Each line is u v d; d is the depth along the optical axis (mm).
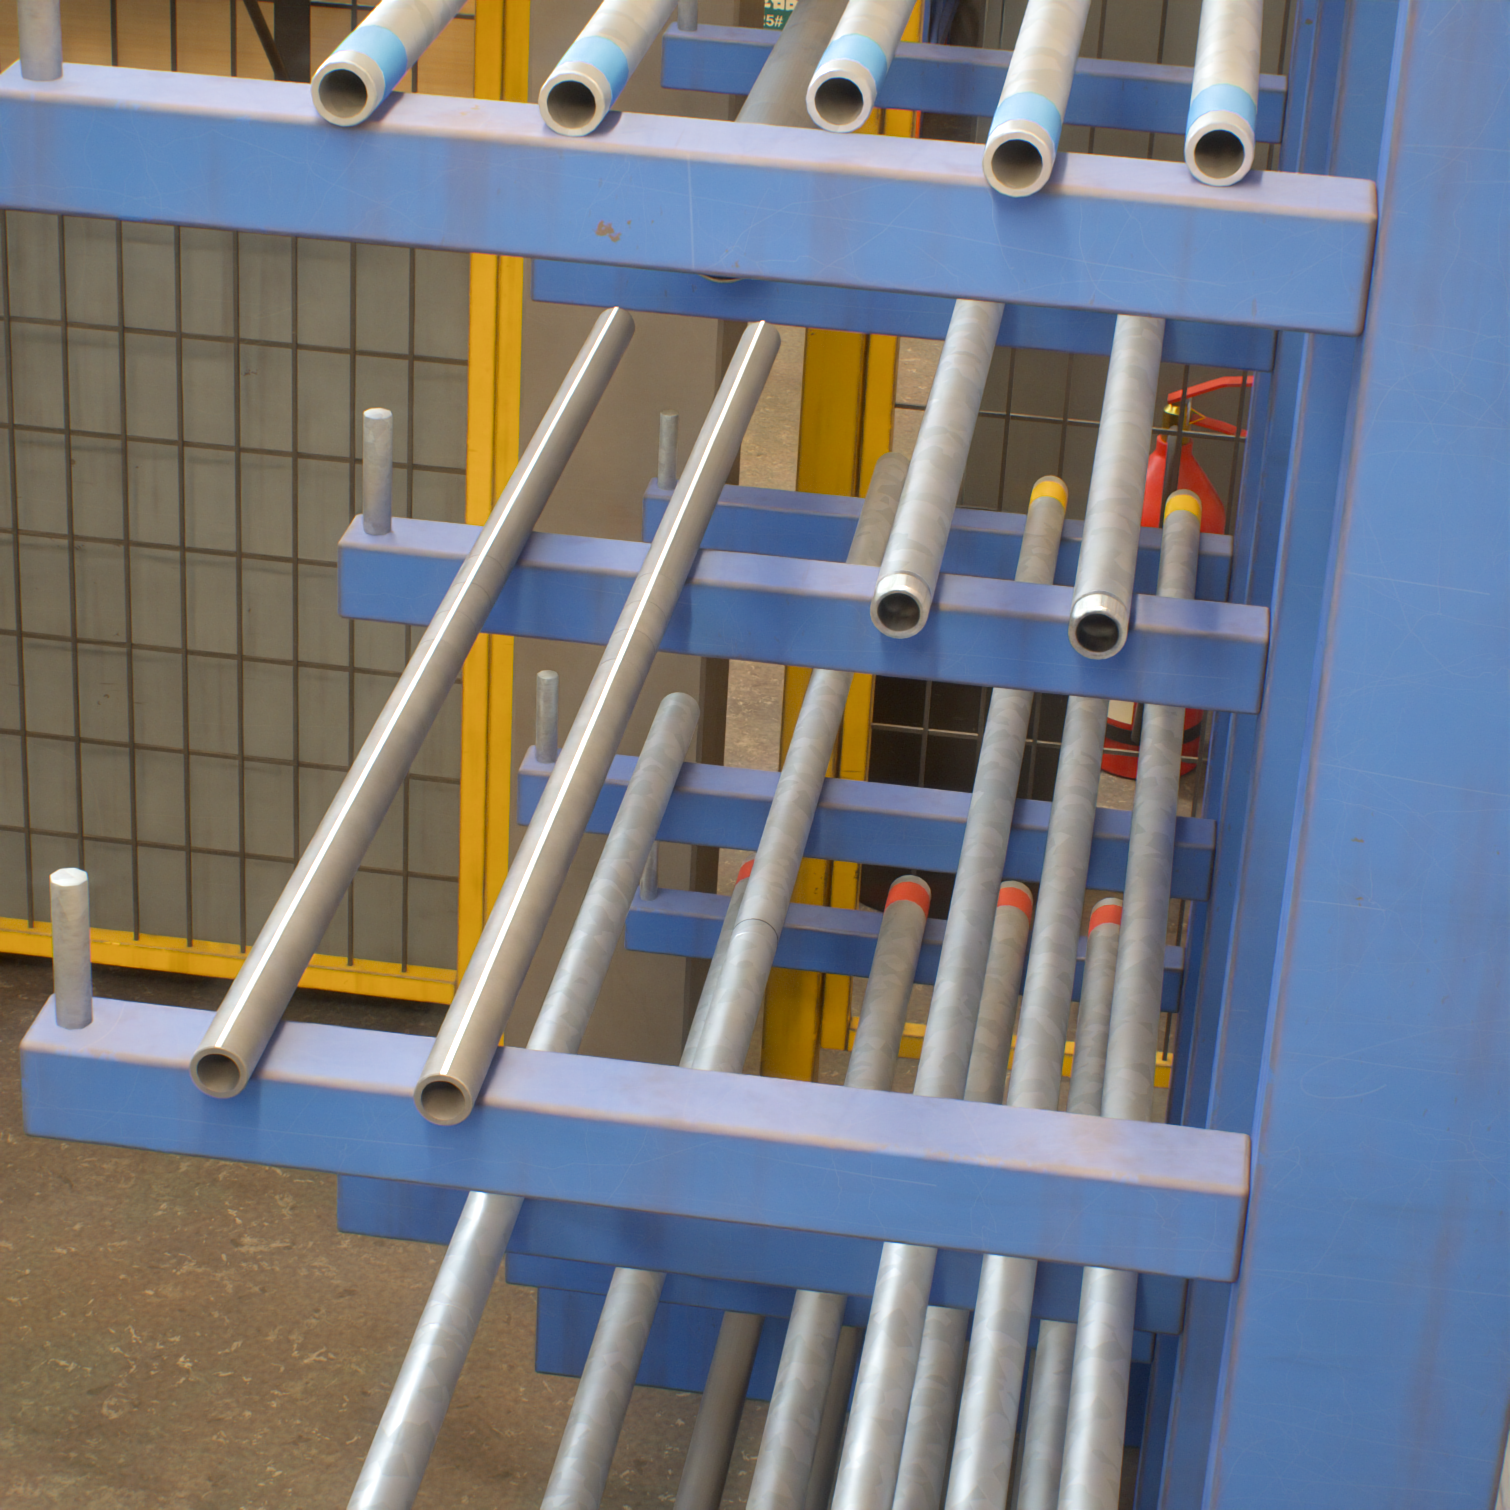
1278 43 4046
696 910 2881
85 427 3274
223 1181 3314
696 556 1734
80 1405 3003
